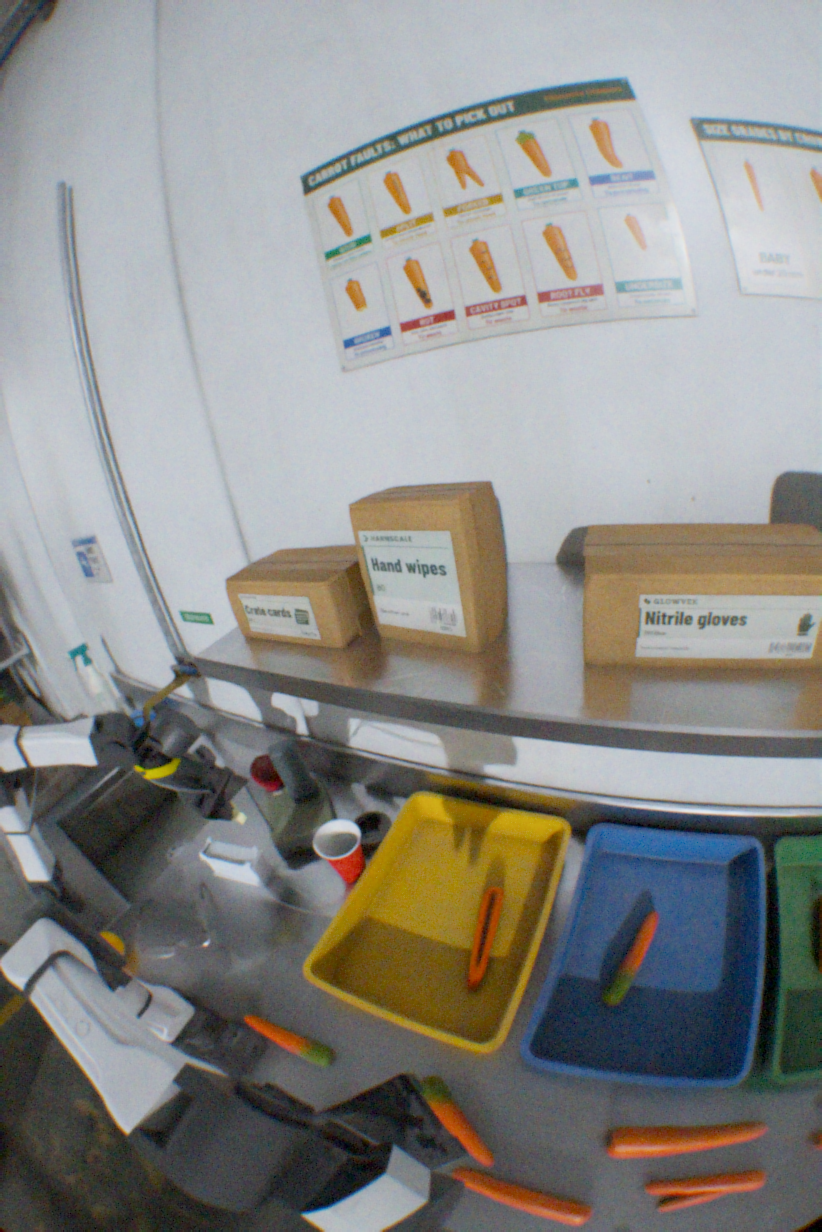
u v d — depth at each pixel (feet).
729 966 1.161
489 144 0.977
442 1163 0.429
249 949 1.807
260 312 1.694
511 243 1.157
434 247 1.269
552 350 1.296
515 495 1.605
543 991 1.282
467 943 1.716
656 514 1.384
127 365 2.231
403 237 1.290
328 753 2.892
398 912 1.949
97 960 0.740
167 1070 0.365
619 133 0.776
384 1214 0.184
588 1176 0.501
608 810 2.003
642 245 0.975
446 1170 0.668
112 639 4.149
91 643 4.625
